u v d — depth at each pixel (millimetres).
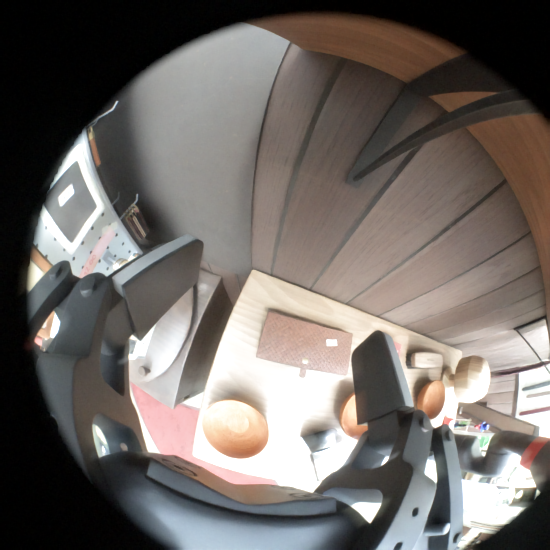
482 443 935
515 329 273
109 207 77
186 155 122
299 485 780
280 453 249
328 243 255
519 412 439
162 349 289
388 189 151
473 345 469
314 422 297
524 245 109
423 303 330
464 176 97
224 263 376
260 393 287
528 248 107
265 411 277
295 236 256
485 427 240
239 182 171
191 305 355
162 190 174
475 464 129
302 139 118
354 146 116
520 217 87
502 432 130
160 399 270
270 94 68
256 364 305
